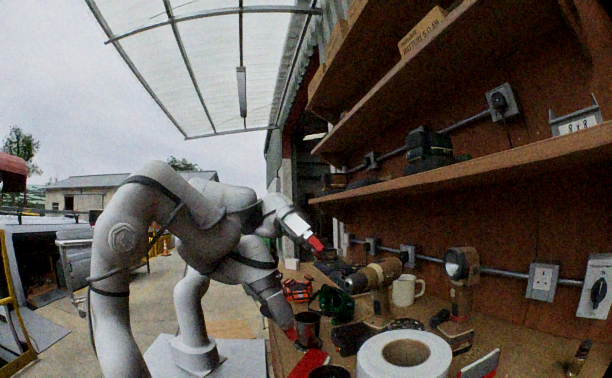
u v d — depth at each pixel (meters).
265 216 0.541
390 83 0.567
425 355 0.245
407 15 0.562
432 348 0.238
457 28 0.293
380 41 0.738
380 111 0.768
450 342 0.297
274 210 0.514
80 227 2.526
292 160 4.883
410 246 0.734
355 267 0.854
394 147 0.906
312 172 10.659
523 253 0.322
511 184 0.374
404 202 0.847
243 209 0.513
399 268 0.520
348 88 1.152
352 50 0.816
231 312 2.315
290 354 0.412
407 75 0.515
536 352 0.156
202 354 0.450
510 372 0.160
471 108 0.484
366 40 0.742
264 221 0.553
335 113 1.425
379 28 0.660
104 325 0.207
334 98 1.277
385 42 0.739
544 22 0.135
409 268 0.792
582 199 0.163
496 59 0.341
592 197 0.134
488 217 0.449
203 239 0.297
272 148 6.971
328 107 1.404
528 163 0.181
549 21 0.120
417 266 0.716
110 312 0.234
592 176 0.133
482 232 0.467
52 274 1.939
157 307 2.137
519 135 0.336
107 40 1.206
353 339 0.410
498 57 0.330
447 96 0.572
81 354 0.760
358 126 0.931
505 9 0.179
